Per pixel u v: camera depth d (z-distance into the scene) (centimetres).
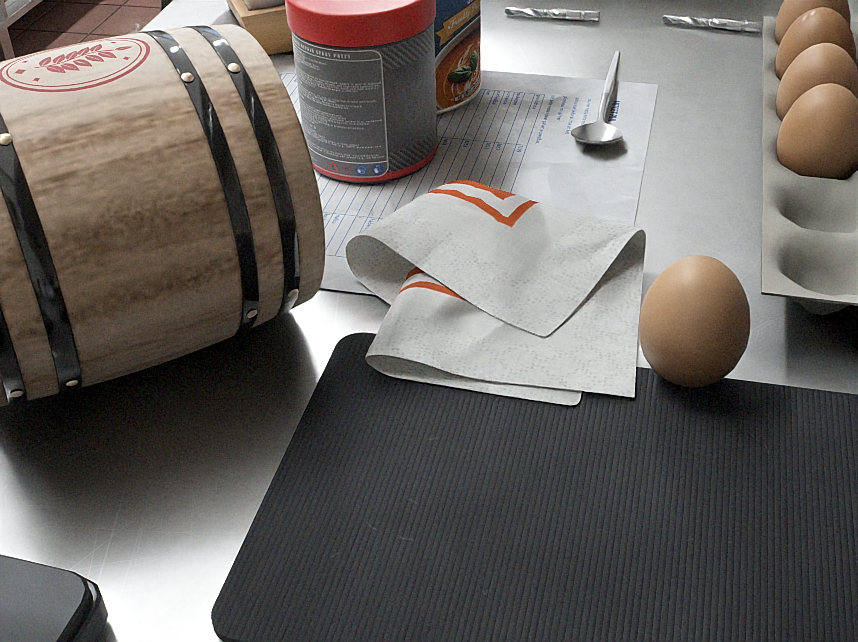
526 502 39.8
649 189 57.1
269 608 36.4
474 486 40.5
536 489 40.3
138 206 38.7
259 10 67.8
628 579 36.9
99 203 38.2
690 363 41.9
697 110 63.7
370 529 39.0
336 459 41.8
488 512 39.4
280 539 38.7
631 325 48.0
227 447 43.1
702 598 36.2
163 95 39.9
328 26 52.5
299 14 53.1
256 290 42.6
